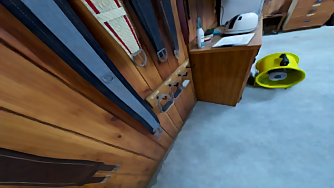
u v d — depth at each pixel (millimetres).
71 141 344
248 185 689
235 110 1166
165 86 690
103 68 308
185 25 620
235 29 862
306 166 691
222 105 1267
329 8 1996
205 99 1343
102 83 318
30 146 272
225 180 735
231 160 817
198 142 990
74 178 321
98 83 309
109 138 457
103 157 454
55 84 285
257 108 1117
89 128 381
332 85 1110
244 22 821
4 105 228
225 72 898
